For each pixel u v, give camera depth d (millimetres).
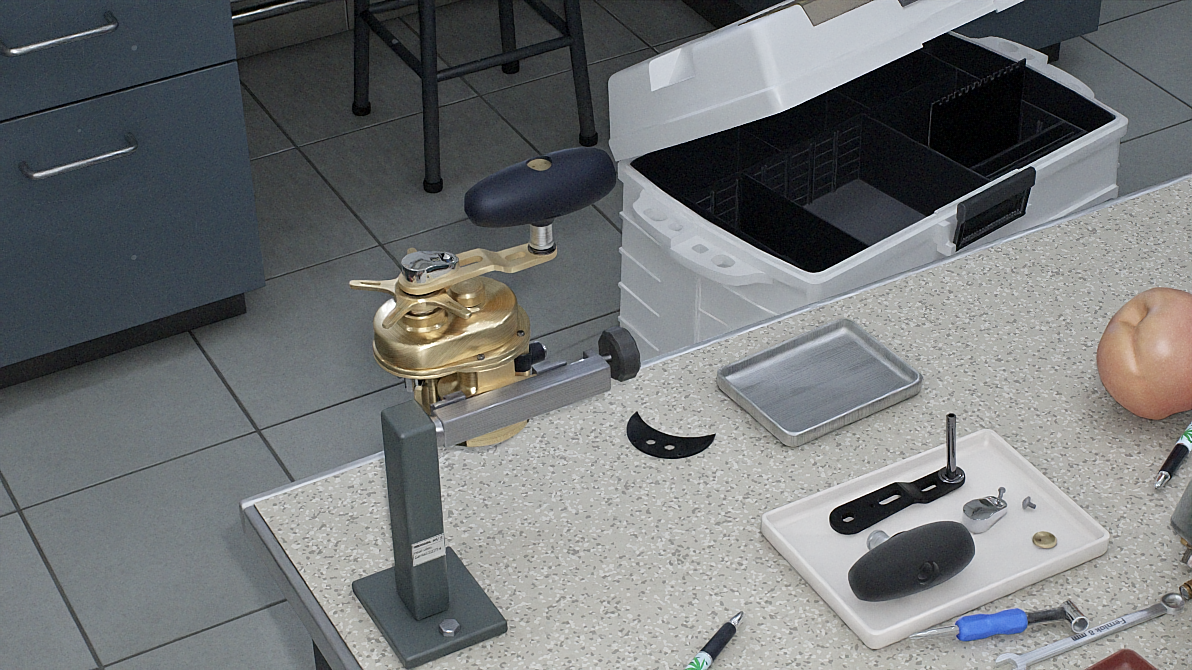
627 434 1397
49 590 2476
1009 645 1239
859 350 1463
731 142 2669
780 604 1270
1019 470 1356
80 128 2566
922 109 2765
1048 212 2599
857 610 1260
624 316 2676
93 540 2544
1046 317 1494
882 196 2709
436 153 3110
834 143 2675
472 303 1215
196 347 2846
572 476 1367
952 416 1318
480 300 1217
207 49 2594
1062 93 2696
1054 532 1312
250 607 2447
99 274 2681
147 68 2568
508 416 1212
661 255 2540
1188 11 3540
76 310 2691
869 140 2698
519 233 3050
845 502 1338
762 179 2614
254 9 3282
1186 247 1560
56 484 2627
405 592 1251
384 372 2795
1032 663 1225
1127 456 1373
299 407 2740
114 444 2687
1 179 2550
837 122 2754
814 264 2543
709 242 2455
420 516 1208
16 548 2535
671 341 2587
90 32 2470
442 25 3547
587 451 1387
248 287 2799
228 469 2644
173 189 2670
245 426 2711
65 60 2512
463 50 3478
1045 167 2546
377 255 3011
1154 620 1254
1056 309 1502
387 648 1247
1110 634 1244
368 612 1266
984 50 2771
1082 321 1490
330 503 1350
